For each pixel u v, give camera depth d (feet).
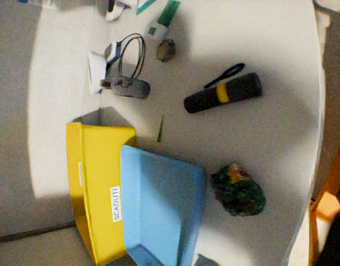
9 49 1.020
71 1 1.312
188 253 0.676
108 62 1.440
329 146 1.951
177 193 0.849
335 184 1.477
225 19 0.567
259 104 0.511
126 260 1.267
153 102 0.987
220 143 0.649
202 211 0.728
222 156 0.644
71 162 1.574
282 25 0.399
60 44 1.373
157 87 0.951
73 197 1.608
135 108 1.156
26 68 1.185
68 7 1.312
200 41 0.684
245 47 0.523
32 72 1.237
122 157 1.045
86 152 0.896
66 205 1.660
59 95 1.487
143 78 1.066
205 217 0.714
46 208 1.484
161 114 0.933
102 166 0.982
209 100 0.591
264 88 0.491
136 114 1.147
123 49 1.265
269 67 0.466
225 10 0.558
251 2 0.464
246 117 0.555
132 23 1.190
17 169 1.247
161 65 0.914
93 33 1.545
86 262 1.151
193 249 0.722
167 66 0.874
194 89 0.738
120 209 1.105
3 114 1.100
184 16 0.744
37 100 1.328
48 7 1.156
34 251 1.091
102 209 1.000
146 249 1.134
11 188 1.203
